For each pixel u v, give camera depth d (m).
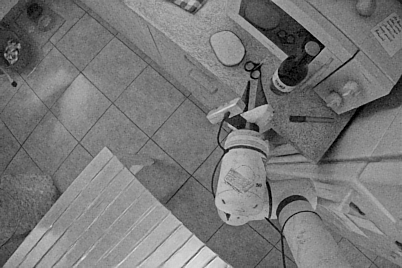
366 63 0.487
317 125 0.734
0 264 1.497
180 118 1.604
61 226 0.818
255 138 0.567
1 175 1.564
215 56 0.754
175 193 1.561
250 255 1.521
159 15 0.768
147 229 0.820
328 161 0.734
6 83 1.632
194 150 1.585
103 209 0.826
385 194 0.428
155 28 0.774
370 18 0.496
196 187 1.563
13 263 0.800
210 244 1.528
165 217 0.836
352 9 0.498
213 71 0.749
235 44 0.744
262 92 0.659
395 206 0.430
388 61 0.486
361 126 0.659
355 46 0.491
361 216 0.669
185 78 1.301
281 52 0.700
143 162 1.319
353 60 0.494
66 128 1.600
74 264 0.816
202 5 0.772
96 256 0.809
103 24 1.672
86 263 0.806
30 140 1.590
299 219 0.510
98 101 1.616
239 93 0.743
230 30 0.763
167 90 1.622
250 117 0.627
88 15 1.681
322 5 0.498
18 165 1.572
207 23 0.765
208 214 1.547
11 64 1.639
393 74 0.483
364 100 0.567
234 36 0.746
